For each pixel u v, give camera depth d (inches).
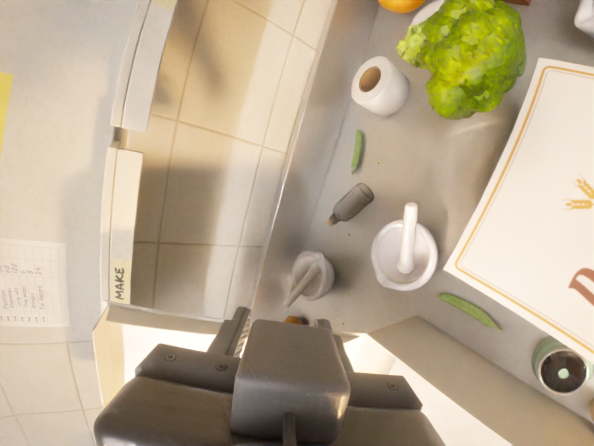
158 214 14.77
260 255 20.46
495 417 7.03
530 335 9.45
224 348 4.80
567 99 5.81
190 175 15.03
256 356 2.67
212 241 17.71
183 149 14.18
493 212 7.69
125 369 8.71
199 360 3.58
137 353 8.61
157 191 14.23
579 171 5.72
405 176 14.89
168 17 7.61
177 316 8.49
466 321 11.73
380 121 16.46
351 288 17.77
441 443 2.63
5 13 6.30
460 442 11.01
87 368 15.21
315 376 2.50
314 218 21.34
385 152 16.08
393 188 15.52
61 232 11.26
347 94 18.39
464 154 12.20
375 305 16.10
